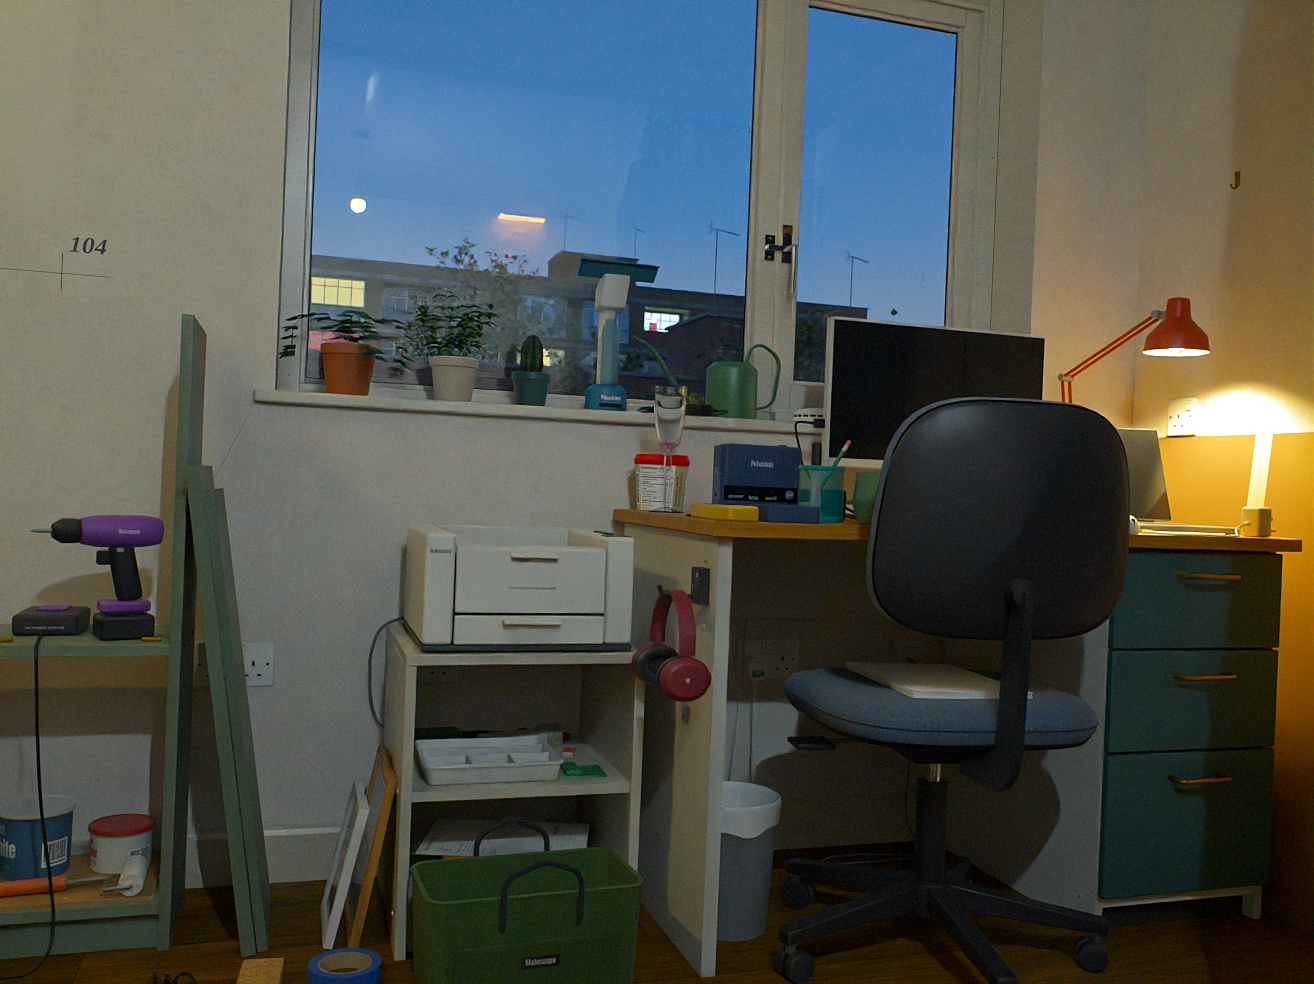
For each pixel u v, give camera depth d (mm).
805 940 1833
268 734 2185
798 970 1820
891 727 1736
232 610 1941
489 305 2336
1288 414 2353
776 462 2117
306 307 2367
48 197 2053
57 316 2061
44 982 1724
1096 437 1714
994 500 1679
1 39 2026
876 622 2585
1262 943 2076
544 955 1708
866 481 1910
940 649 2637
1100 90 2747
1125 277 2779
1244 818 2160
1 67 2026
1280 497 2343
